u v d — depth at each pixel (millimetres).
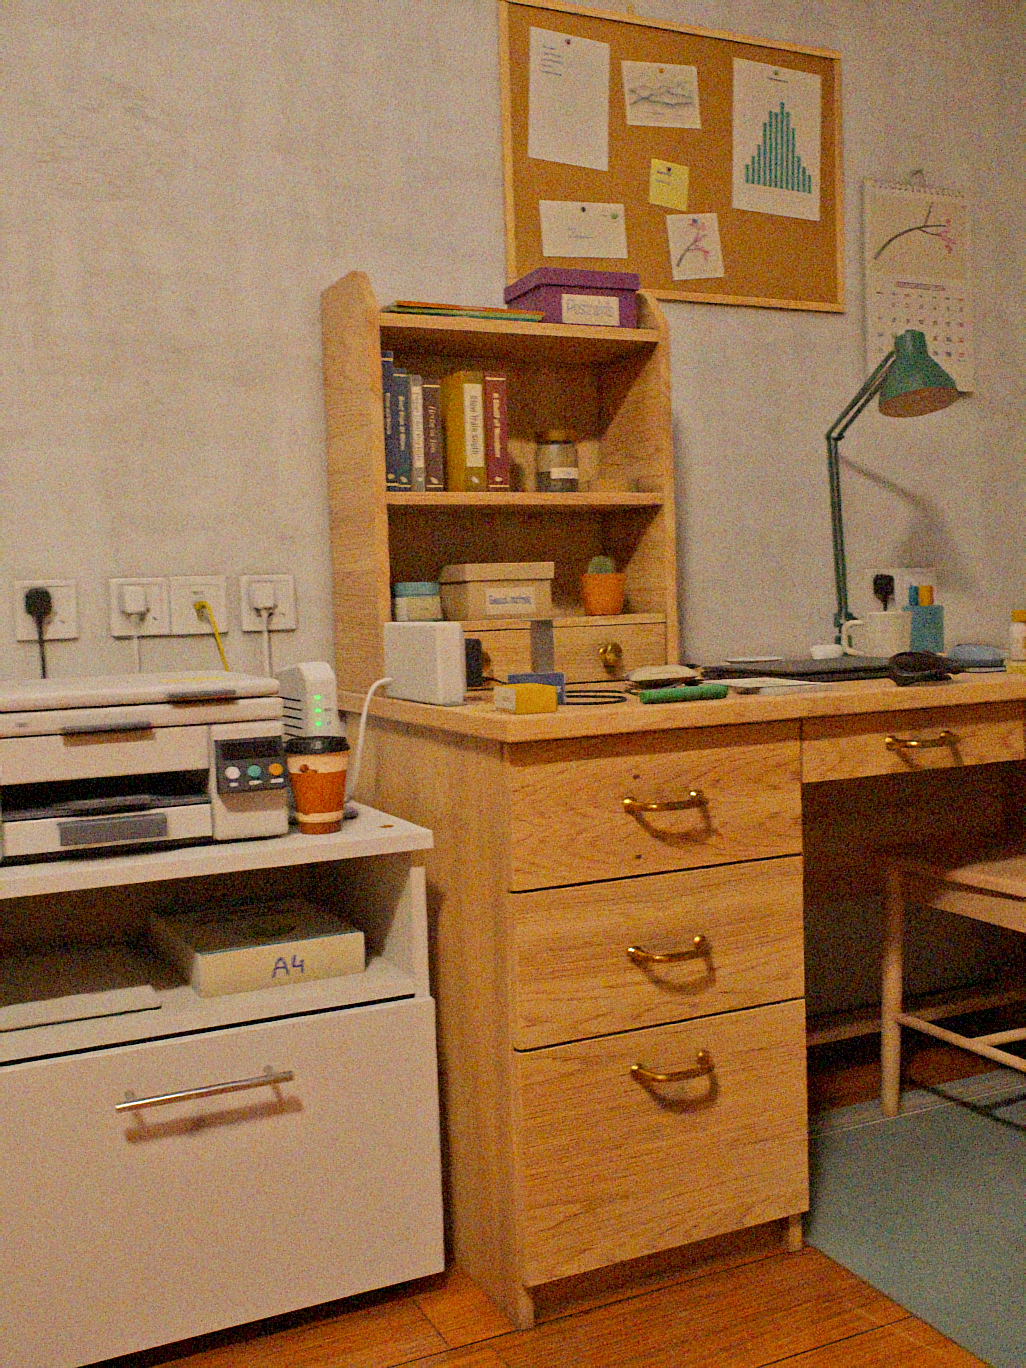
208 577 2006
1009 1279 1700
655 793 1648
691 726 1632
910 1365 1528
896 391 2086
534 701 1558
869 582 2538
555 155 2223
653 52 2293
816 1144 2130
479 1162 1709
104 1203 1518
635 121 2283
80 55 1905
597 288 2063
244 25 2001
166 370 1975
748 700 1666
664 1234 1683
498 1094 1642
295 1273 1619
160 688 1570
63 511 1923
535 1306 1654
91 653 1948
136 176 1944
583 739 1602
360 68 2080
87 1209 1511
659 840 1654
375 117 2094
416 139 2124
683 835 1668
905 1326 1608
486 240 2183
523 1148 1592
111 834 1525
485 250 2183
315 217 2060
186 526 1998
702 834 1680
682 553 2369
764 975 1731
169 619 1990
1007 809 2655
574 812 1601
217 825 1603
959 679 1882
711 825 1685
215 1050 1565
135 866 1512
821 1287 1704
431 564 2150
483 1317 1659
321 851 1605
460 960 1727
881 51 2505
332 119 2064
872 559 2550
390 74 2101
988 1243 1794
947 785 2591
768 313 2423
